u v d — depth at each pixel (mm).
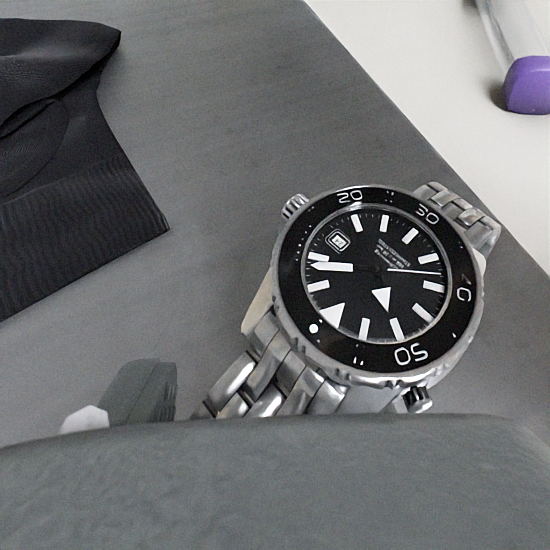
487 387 143
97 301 155
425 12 414
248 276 163
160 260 166
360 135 214
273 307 95
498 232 132
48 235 168
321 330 87
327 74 245
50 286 155
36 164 188
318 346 85
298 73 244
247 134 211
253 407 89
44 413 135
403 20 403
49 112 206
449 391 141
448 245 101
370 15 407
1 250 164
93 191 182
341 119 221
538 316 159
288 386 89
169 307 154
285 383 89
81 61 217
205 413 90
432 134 306
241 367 93
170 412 101
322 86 237
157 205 182
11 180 181
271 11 285
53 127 202
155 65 242
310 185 192
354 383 83
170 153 200
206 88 231
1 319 149
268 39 264
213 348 146
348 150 207
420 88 339
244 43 260
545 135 311
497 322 157
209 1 289
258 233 175
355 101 230
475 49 378
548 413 140
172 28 266
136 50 250
